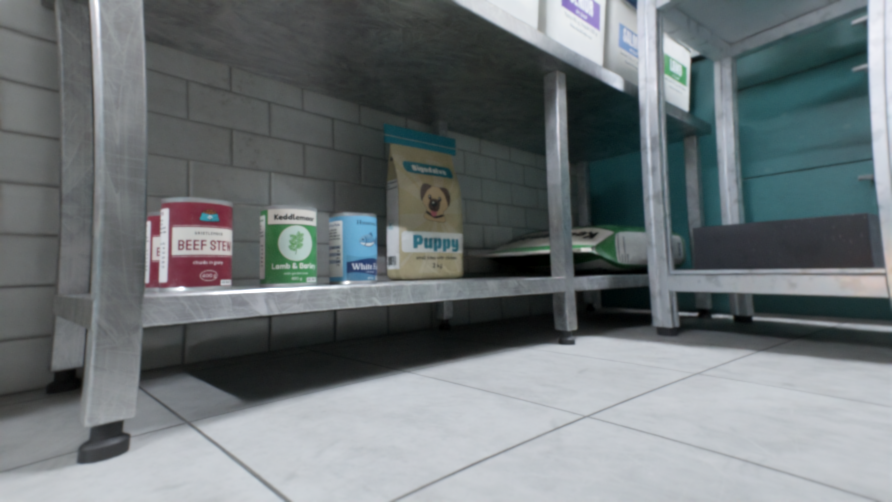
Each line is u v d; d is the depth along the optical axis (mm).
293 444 415
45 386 723
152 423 505
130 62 447
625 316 1491
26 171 726
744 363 751
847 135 1319
